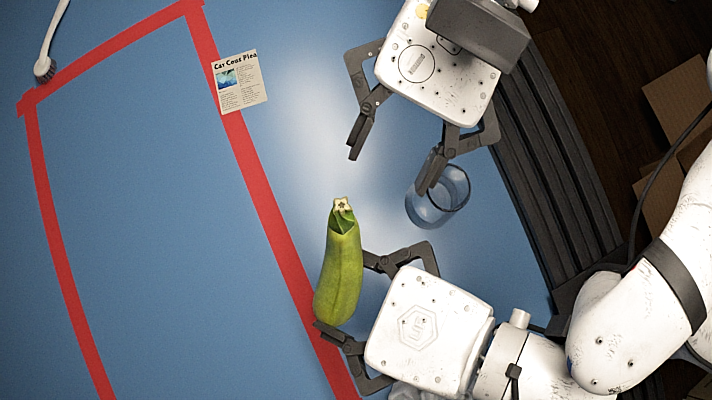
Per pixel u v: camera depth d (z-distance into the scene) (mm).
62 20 770
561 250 702
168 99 755
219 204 739
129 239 729
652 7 1694
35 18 770
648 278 278
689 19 1701
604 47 1657
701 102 1381
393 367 436
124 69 760
